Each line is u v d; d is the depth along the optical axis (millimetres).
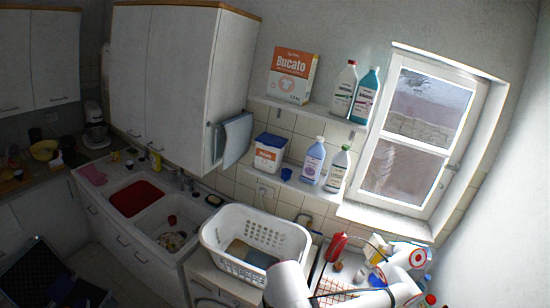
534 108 610
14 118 864
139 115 967
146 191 1365
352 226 1134
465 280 671
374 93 800
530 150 589
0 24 522
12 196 624
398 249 726
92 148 1351
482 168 849
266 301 529
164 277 933
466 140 997
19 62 712
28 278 558
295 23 977
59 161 1046
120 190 1178
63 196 1021
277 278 533
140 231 914
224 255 758
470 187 886
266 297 532
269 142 978
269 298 521
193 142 875
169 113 885
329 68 980
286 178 952
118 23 892
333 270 1008
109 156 1384
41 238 779
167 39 802
